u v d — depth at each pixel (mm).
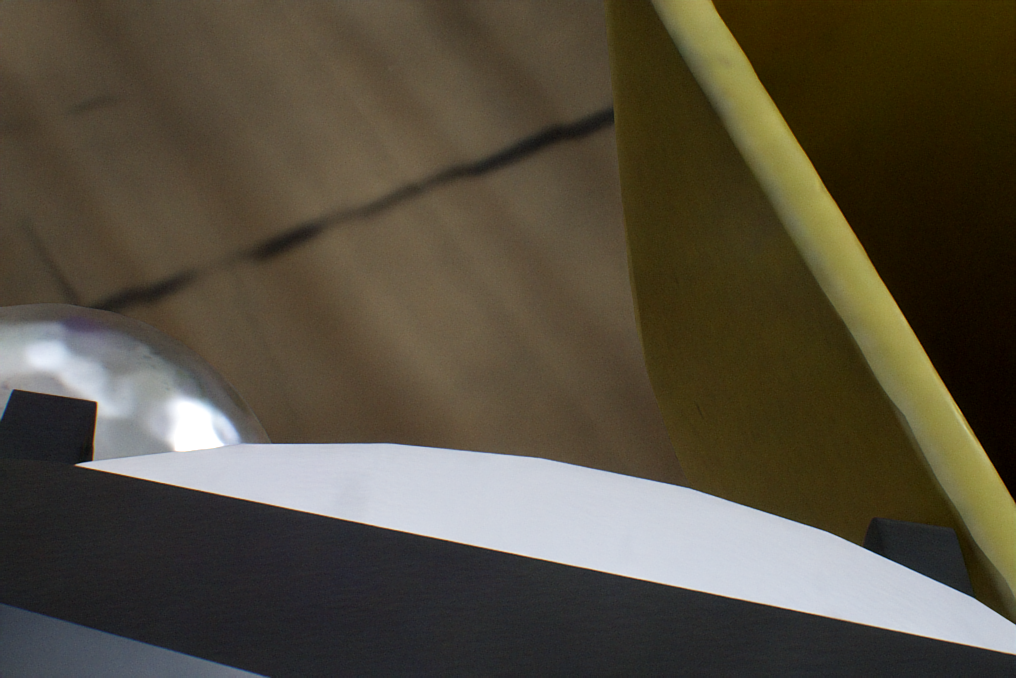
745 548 103
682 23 189
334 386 281
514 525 100
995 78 230
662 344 224
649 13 193
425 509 100
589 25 311
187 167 297
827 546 106
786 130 184
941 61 226
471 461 106
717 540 103
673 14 190
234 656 74
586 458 277
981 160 237
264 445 108
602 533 100
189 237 292
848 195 233
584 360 284
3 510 93
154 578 83
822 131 226
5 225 292
